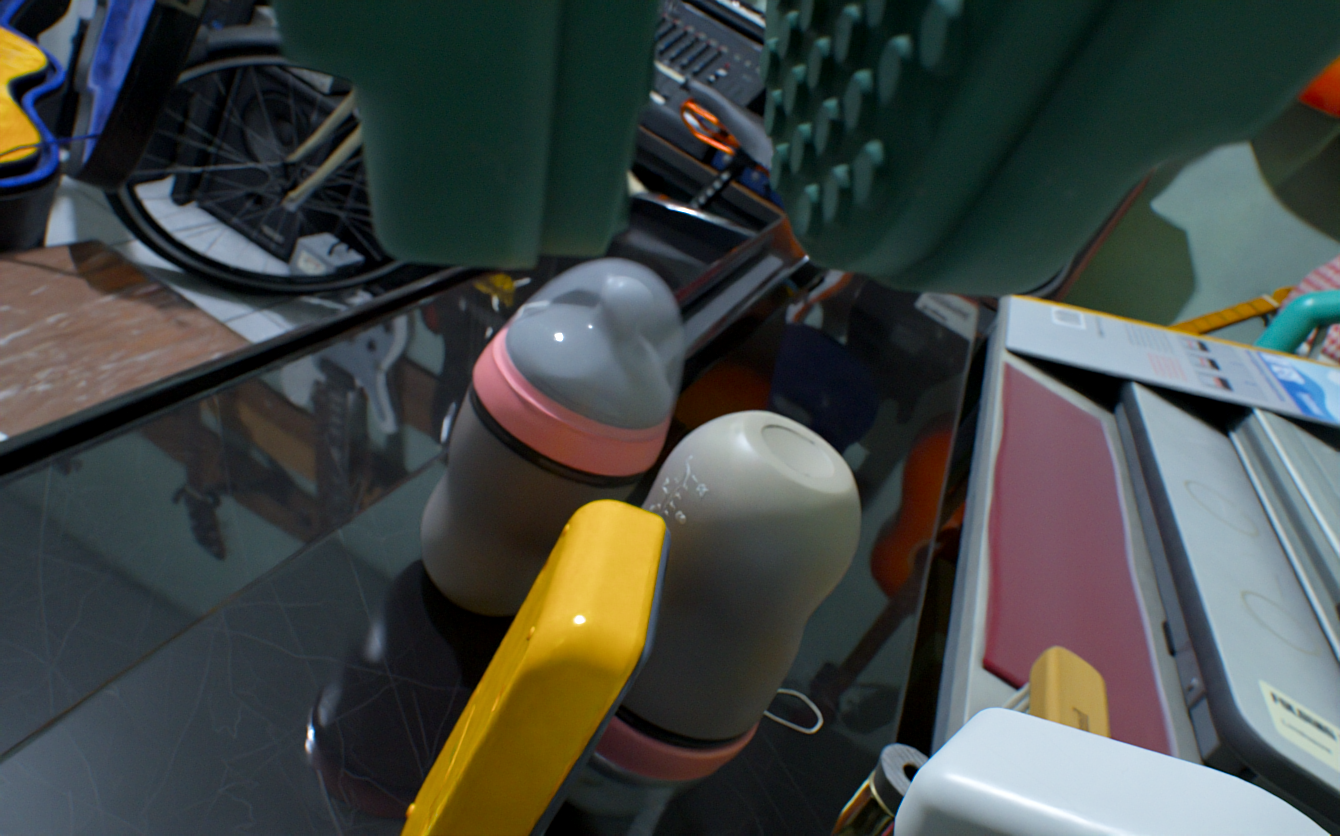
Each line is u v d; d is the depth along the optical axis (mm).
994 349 1196
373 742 358
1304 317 1566
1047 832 93
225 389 734
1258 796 98
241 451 676
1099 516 840
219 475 646
